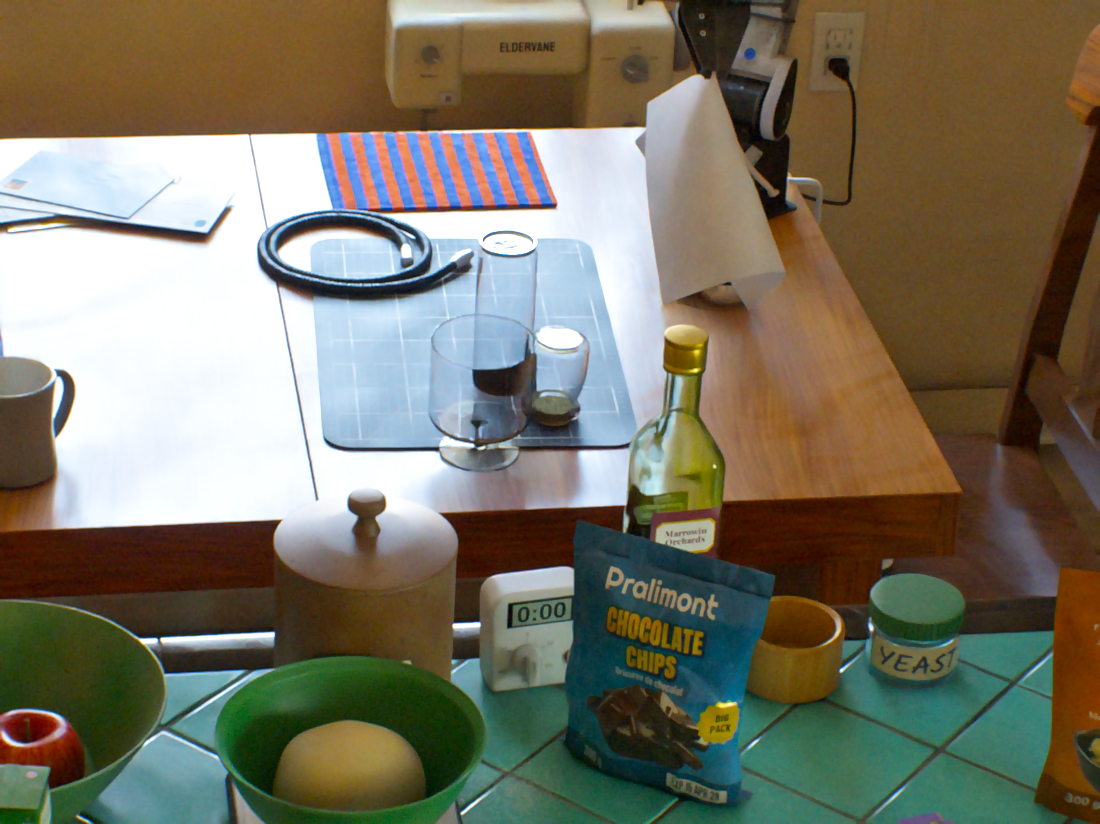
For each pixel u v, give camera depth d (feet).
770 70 10.909
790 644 7.625
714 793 7.019
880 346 10.288
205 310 10.266
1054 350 11.589
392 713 6.933
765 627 7.591
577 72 12.891
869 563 9.714
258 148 11.431
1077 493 14.443
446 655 7.123
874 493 9.427
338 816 6.452
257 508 9.162
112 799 6.966
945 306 14.426
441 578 6.979
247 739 6.798
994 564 10.963
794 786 7.142
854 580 9.736
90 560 9.073
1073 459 11.124
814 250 10.911
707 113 9.862
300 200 11.055
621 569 6.916
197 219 10.805
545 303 10.418
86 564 9.077
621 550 6.929
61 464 9.331
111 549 9.067
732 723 6.947
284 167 11.296
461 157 11.422
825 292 10.622
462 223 10.958
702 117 9.872
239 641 7.517
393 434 9.575
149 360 9.939
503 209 11.077
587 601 6.976
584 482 9.395
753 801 7.081
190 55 13.204
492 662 7.364
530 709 7.360
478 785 7.080
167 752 7.134
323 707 6.931
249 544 9.136
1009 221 14.263
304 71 13.325
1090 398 11.040
